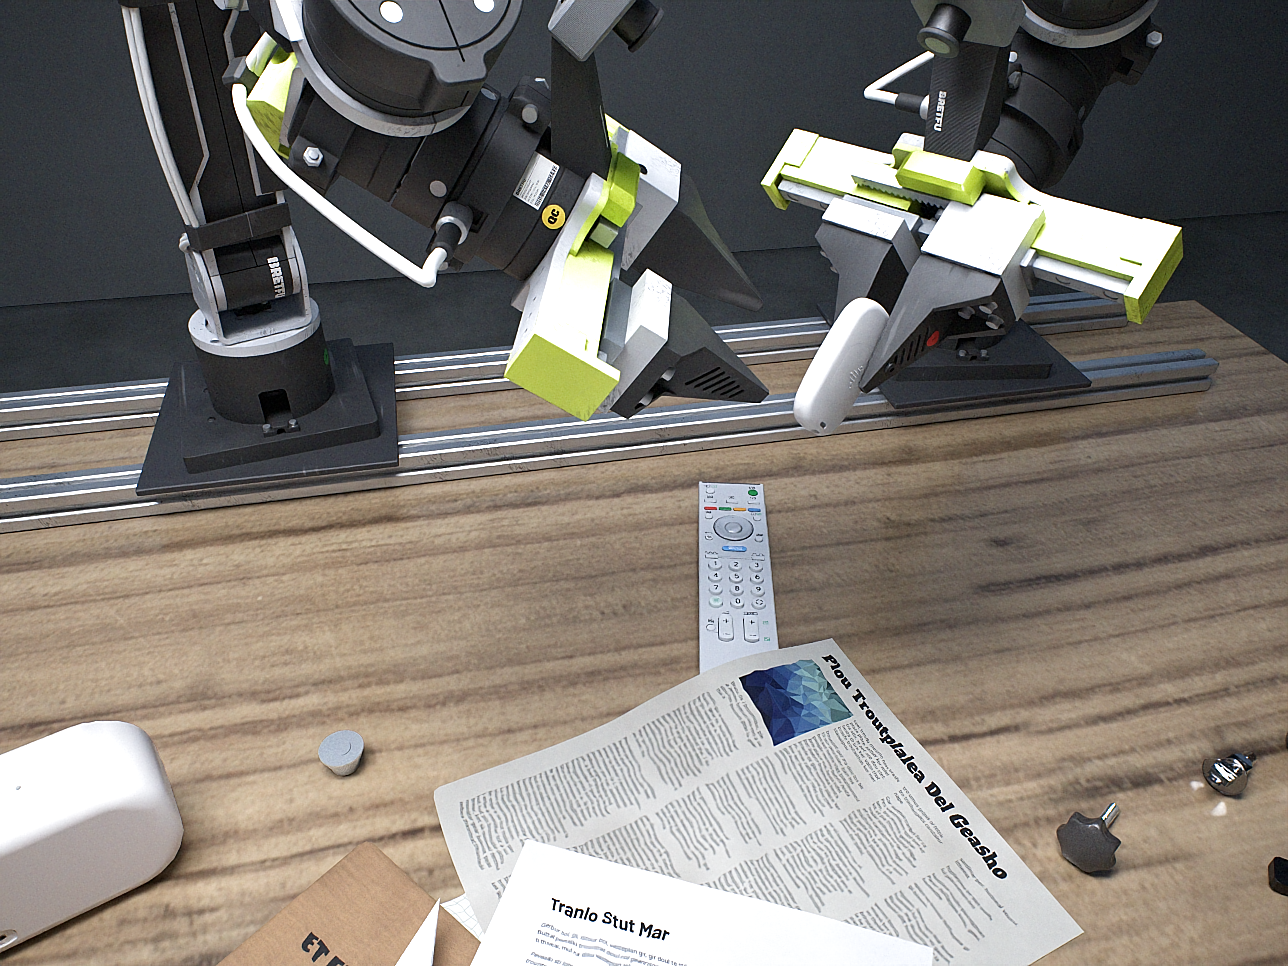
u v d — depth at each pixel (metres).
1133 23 0.375
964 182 0.391
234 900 0.491
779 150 2.956
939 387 0.828
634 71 2.720
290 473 0.715
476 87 0.279
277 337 0.707
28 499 0.696
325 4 0.264
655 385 0.368
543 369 0.313
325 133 0.325
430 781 0.549
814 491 0.769
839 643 0.640
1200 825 0.537
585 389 0.317
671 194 0.405
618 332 0.334
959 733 0.584
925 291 0.402
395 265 0.313
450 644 0.632
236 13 0.555
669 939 0.478
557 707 0.593
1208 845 0.527
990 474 0.792
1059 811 0.542
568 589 0.675
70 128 2.501
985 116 0.385
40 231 2.639
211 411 0.750
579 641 0.637
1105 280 0.377
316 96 0.317
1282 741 0.584
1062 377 0.846
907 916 0.491
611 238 0.360
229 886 0.497
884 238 0.415
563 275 0.338
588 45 0.315
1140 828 0.535
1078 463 0.807
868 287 0.418
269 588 0.670
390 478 0.755
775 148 2.950
